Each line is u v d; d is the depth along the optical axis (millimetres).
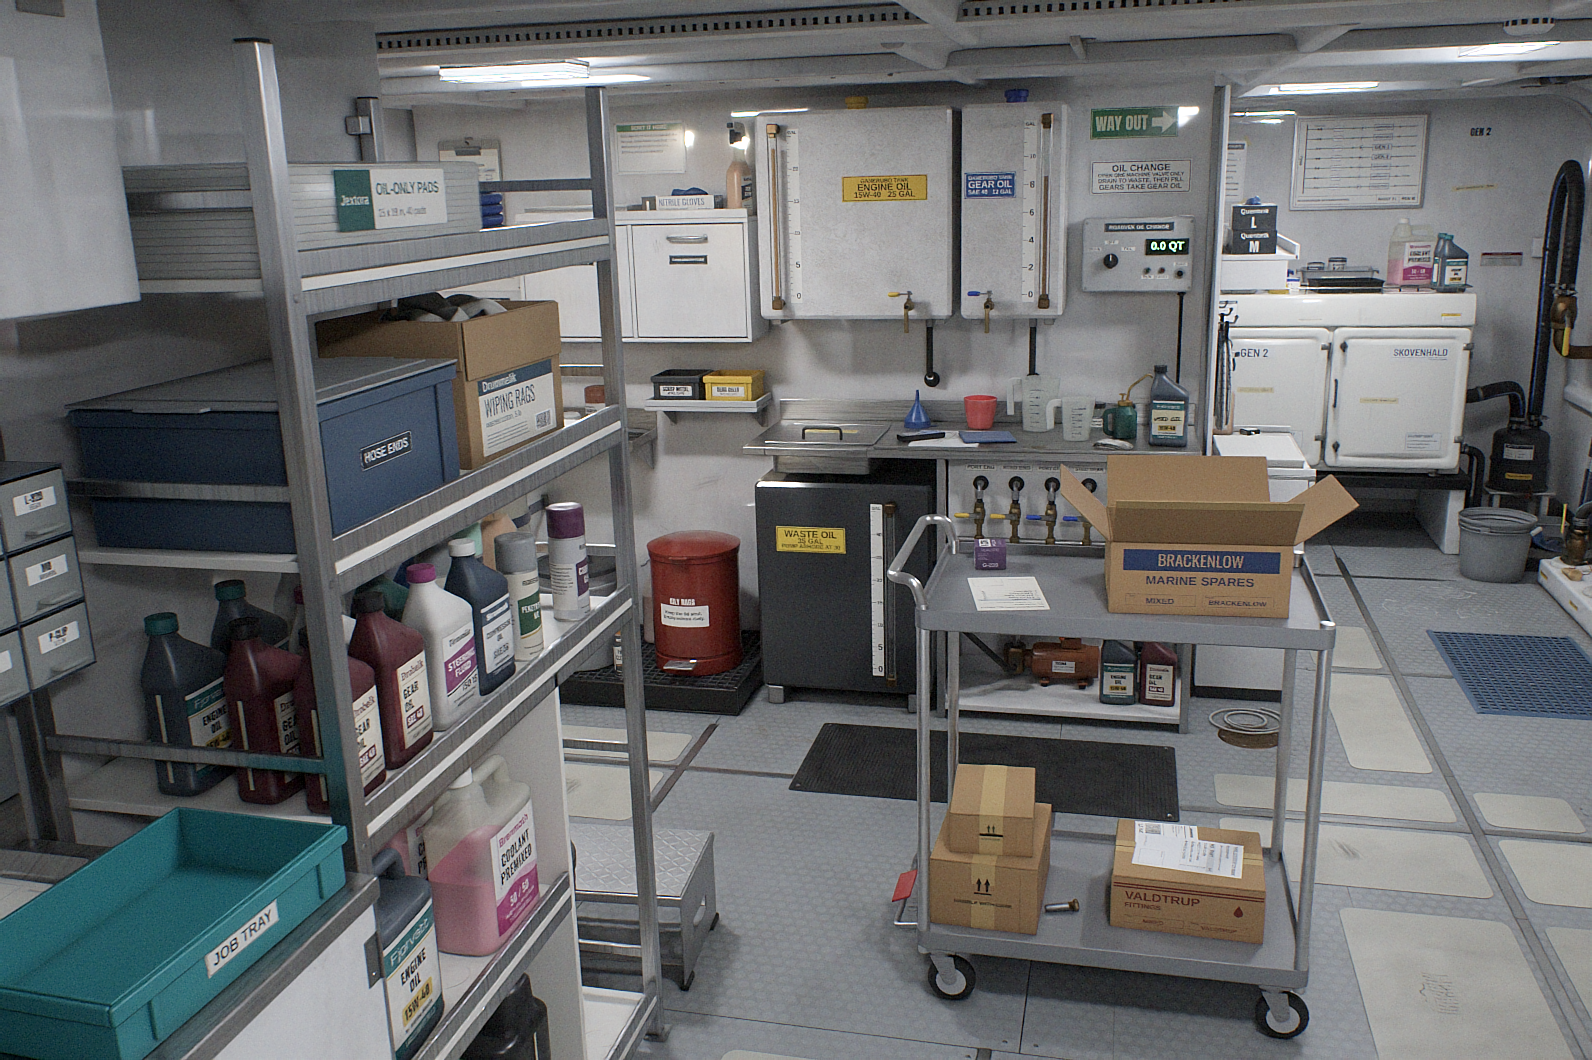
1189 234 4033
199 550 1603
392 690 1743
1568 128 5915
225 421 1540
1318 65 3625
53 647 1488
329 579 1516
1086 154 4151
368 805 1615
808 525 4202
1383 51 3567
